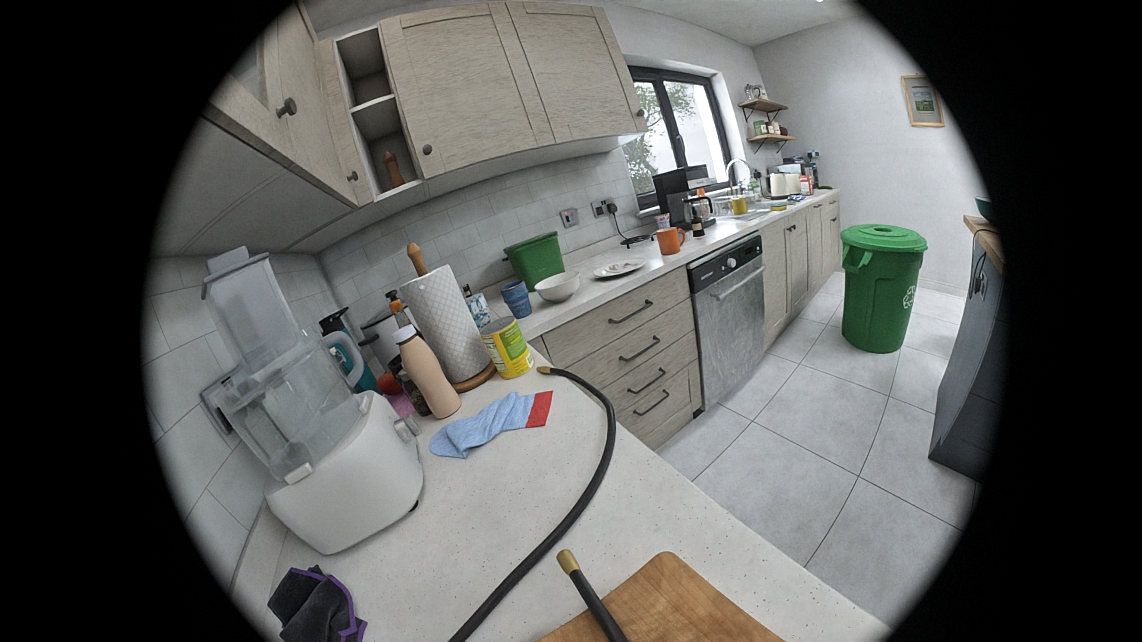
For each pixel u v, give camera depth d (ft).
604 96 3.067
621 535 0.685
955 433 1.316
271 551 0.647
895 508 1.687
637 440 1.001
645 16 3.806
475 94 2.397
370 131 2.456
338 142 1.846
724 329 3.856
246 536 0.566
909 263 2.725
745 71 5.536
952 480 1.295
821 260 5.863
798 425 3.548
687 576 0.476
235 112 0.347
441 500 0.967
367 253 3.154
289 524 0.596
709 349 3.782
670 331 3.375
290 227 1.561
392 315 2.238
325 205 1.653
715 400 4.246
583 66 2.805
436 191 3.121
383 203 2.505
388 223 3.191
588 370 2.932
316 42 1.180
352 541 0.740
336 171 1.702
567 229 4.450
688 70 5.011
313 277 2.567
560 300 2.821
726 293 3.361
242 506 0.646
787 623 0.309
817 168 6.254
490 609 0.527
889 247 2.864
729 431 4.059
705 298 3.465
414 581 0.637
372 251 3.182
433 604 0.561
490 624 0.501
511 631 0.479
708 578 0.492
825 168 6.012
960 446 1.228
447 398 1.513
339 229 2.469
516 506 0.876
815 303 6.227
